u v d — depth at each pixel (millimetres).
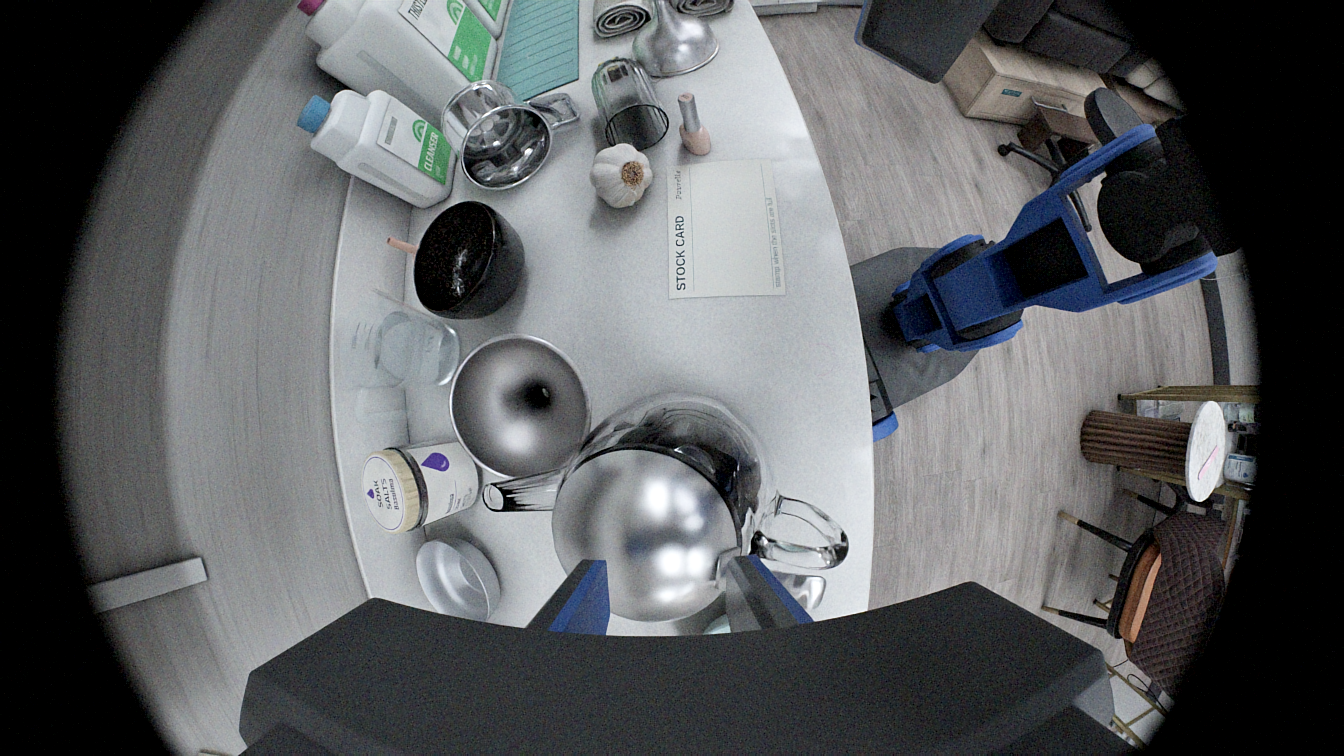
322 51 173
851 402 274
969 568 943
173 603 89
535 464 268
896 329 887
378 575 307
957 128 904
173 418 125
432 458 306
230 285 176
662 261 312
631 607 121
